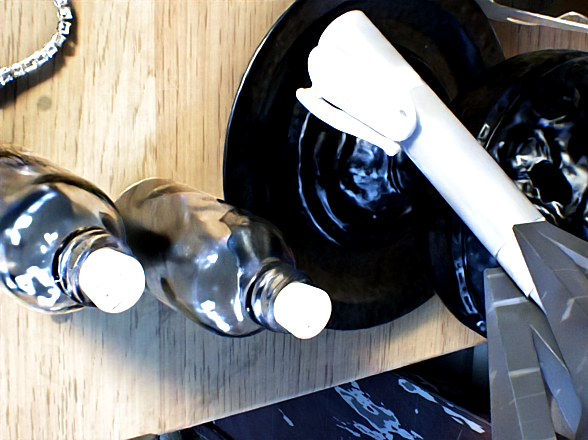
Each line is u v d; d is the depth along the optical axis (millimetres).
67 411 381
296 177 403
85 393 384
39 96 346
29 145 348
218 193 396
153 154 376
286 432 841
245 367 424
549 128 308
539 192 304
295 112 401
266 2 388
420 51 432
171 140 379
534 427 259
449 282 330
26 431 373
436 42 435
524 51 472
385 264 449
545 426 260
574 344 235
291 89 399
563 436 626
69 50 348
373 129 294
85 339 379
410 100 276
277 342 430
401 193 404
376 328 461
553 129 307
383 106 283
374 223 424
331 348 448
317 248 426
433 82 430
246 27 386
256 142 392
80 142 359
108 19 354
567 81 316
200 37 376
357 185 408
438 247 328
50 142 352
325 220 413
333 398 778
